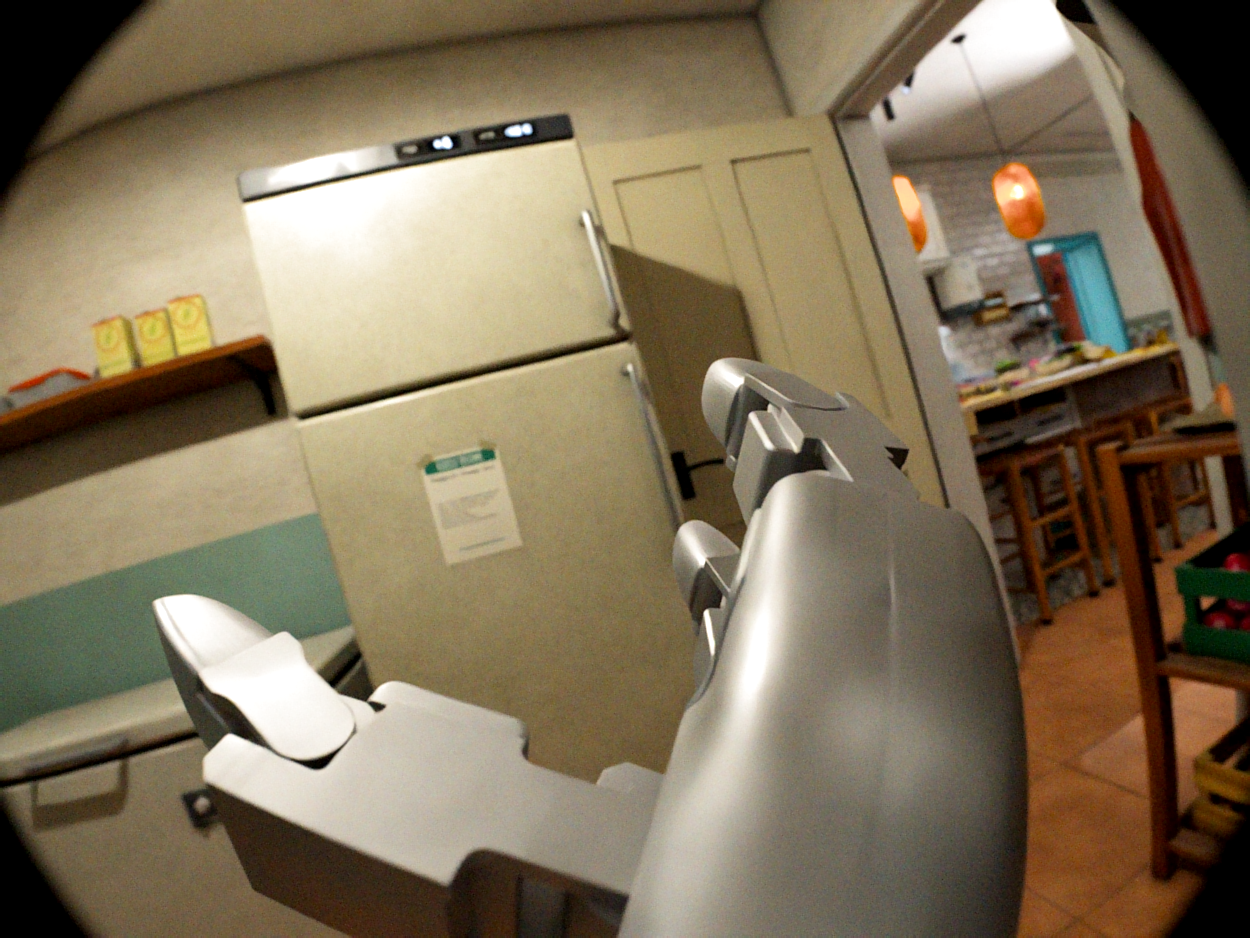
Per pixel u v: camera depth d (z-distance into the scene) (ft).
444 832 0.217
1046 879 3.670
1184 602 3.009
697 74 6.635
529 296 3.958
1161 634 3.114
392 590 3.730
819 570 0.238
